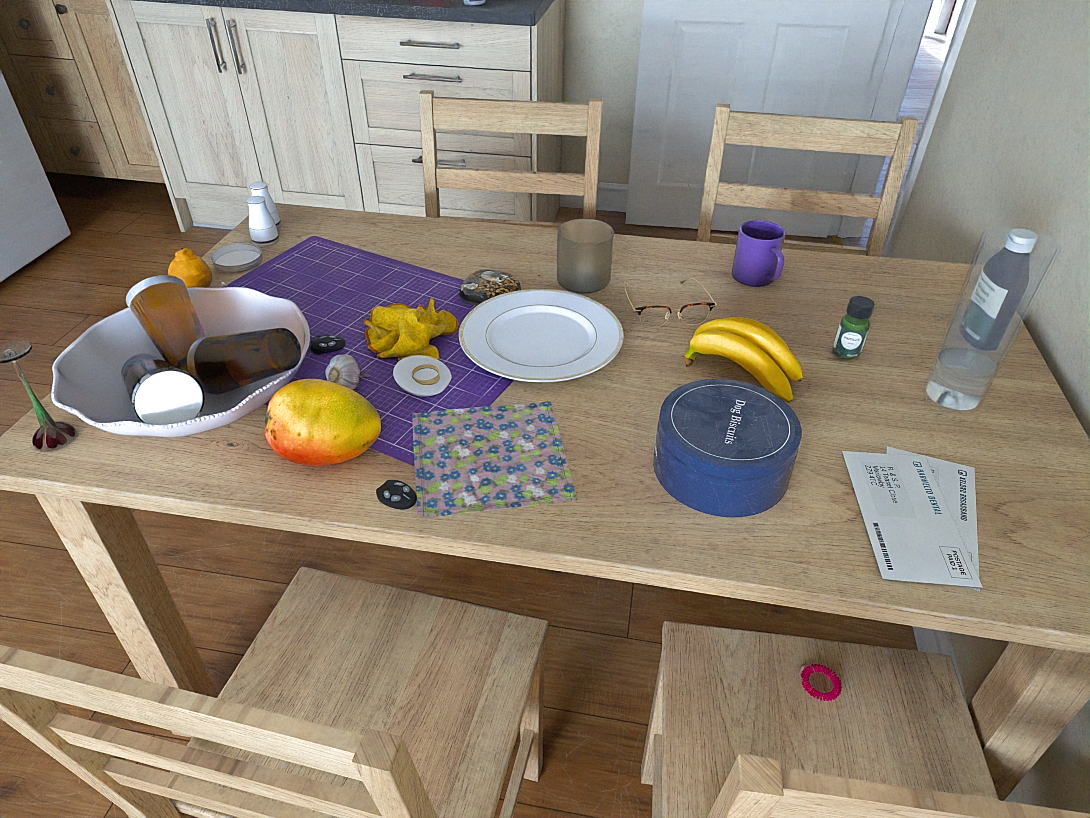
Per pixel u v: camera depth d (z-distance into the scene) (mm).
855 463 1044
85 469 1029
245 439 1077
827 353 1252
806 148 1689
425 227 1595
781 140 1691
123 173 3285
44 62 3039
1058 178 1359
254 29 2625
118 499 1005
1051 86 1431
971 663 1461
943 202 1904
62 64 3030
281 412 969
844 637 1704
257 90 2756
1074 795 1108
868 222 3316
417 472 1024
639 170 3125
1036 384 1191
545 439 1080
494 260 1488
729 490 938
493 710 1084
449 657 1149
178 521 1954
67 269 2942
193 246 3099
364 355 1233
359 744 565
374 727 1064
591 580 1817
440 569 1839
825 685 1120
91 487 1004
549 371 1173
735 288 1411
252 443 1071
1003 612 864
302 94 2742
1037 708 992
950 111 1941
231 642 1682
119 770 835
